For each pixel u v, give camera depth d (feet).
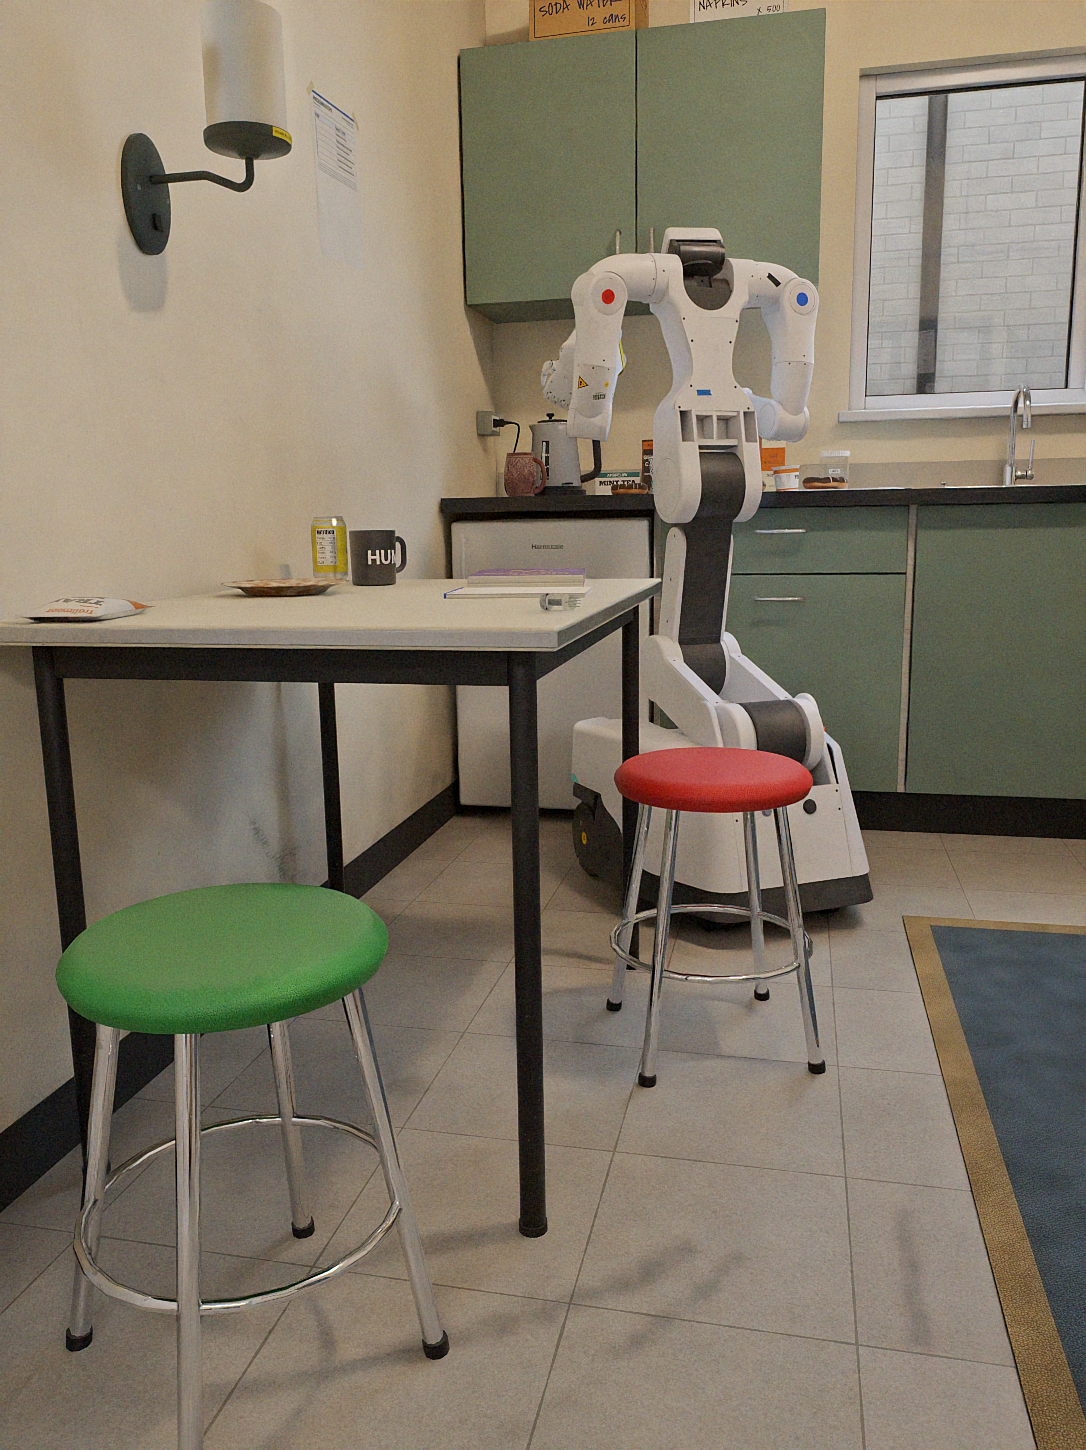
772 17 9.531
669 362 11.268
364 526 8.313
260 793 6.794
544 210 10.231
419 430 9.456
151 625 4.170
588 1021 6.272
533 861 4.133
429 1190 4.716
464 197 10.369
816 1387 3.619
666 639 8.420
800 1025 6.181
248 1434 3.469
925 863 8.992
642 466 11.024
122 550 5.346
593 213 10.140
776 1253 4.278
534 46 9.997
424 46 9.342
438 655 4.080
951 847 9.409
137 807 5.522
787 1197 4.628
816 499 9.238
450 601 5.104
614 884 7.924
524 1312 3.982
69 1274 4.224
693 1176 4.785
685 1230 4.425
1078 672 9.157
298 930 3.511
